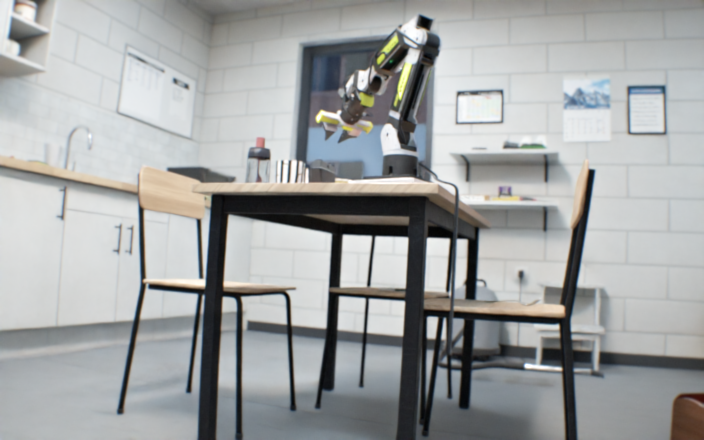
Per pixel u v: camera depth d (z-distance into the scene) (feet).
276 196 4.950
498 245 11.916
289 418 6.140
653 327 10.640
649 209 10.882
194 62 14.544
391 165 4.740
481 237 12.061
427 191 4.304
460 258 12.185
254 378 8.164
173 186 6.479
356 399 7.258
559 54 11.811
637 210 10.966
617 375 9.642
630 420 6.495
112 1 11.627
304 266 13.474
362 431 5.807
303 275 13.461
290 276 13.583
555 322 4.282
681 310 10.481
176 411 6.032
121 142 12.128
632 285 10.868
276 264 13.746
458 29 12.676
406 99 4.672
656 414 6.791
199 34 14.672
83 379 7.079
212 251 5.095
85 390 6.524
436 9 12.913
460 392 7.003
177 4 13.726
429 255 12.434
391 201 4.571
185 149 14.313
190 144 14.502
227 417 5.983
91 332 9.339
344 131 5.824
